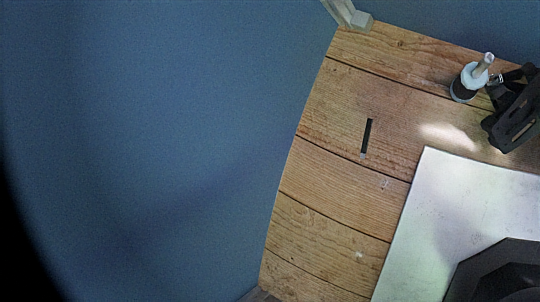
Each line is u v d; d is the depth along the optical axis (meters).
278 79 0.290
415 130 0.374
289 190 0.328
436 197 0.328
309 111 0.375
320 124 0.370
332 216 0.320
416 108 0.386
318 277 0.277
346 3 0.372
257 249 0.264
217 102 0.188
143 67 0.102
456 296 0.263
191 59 0.150
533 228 0.311
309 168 0.344
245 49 0.219
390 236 0.315
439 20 0.351
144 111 0.103
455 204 0.325
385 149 0.362
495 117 0.269
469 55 0.417
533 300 0.206
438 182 0.336
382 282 0.274
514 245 0.295
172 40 0.127
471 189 0.334
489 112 0.387
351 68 0.403
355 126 0.372
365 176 0.346
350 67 0.403
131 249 0.058
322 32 0.378
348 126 0.371
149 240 0.082
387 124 0.375
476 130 0.377
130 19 0.086
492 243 0.303
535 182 0.337
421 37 0.425
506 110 0.258
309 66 0.364
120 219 0.059
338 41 0.418
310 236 0.304
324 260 0.290
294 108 0.345
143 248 0.072
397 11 0.368
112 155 0.068
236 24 0.198
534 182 0.337
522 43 0.333
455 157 0.350
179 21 0.131
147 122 0.106
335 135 0.365
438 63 0.411
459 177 0.340
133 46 0.091
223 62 0.190
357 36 0.422
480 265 0.283
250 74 0.234
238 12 0.197
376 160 0.356
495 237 0.307
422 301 0.264
